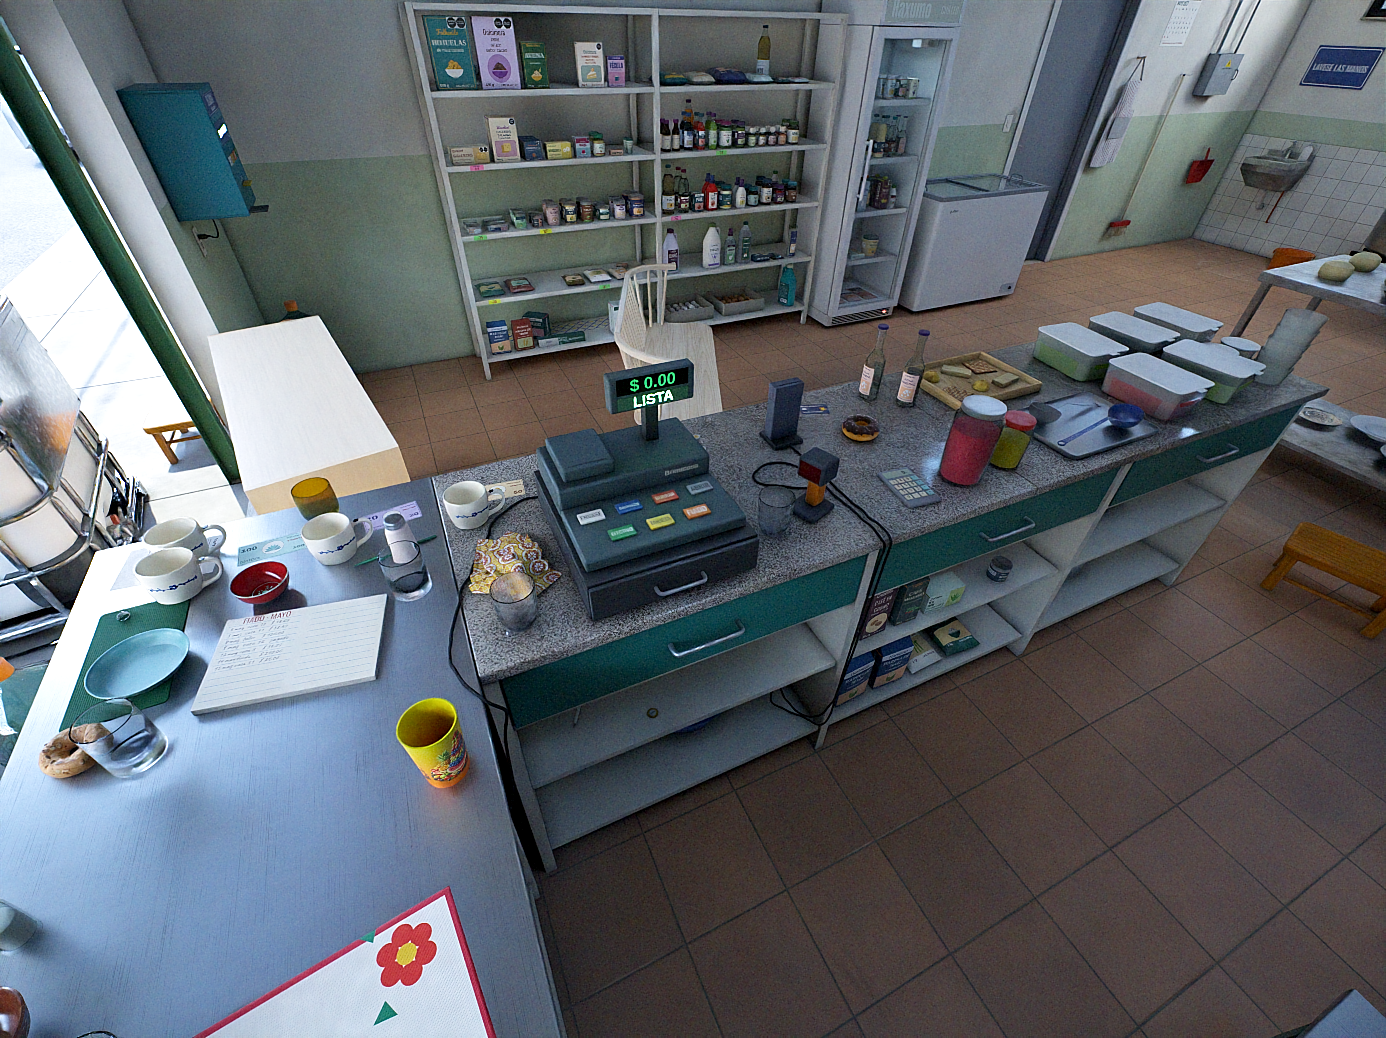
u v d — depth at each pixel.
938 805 1.824
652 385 1.249
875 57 3.528
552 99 3.506
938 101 3.862
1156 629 2.372
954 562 1.606
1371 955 1.546
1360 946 1.561
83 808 0.876
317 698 1.022
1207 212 6.631
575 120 3.616
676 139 3.568
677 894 1.627
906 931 1.569
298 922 0.771
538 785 1.401
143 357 4.057
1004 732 2.015
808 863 1.692
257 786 0.905
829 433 1.706
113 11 2.481
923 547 1.490
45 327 4.407
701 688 1.601
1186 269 5.923
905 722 2.038
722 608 1.281
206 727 0.977
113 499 2.732
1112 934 1.572
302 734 0.971
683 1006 1.443
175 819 0.866
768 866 1.684
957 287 4.868
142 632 1.120
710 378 2.977
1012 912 1.607
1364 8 5.266
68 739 0.934
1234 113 5.957
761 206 4.013
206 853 0.832
